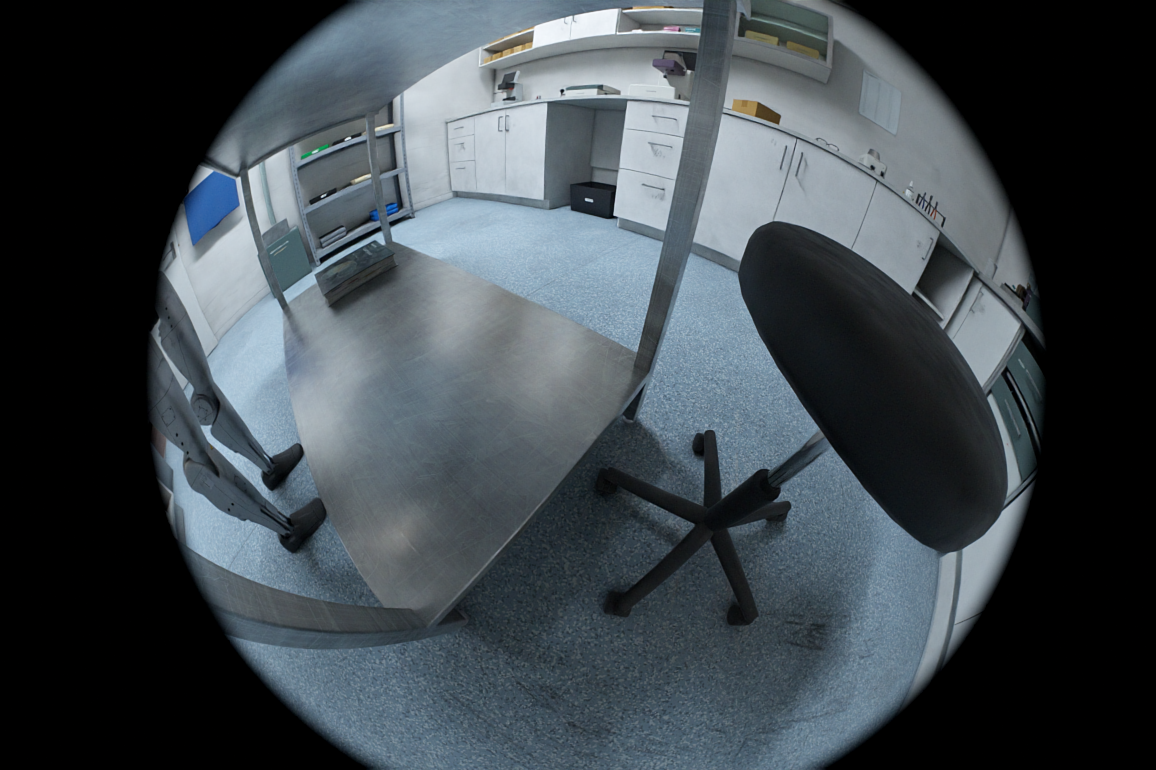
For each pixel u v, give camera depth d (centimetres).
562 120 146.5
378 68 19.8
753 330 105.7
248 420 48.0
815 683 21.4
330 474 32.0
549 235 153.2
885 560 39.8
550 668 31.6
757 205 111.3
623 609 35.9
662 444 67.1
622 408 49.4
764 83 87.0
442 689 23.5
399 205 192.1
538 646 34.6
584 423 45.8
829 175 76.9
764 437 70.2
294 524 32.5
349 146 111.2
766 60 69.9
